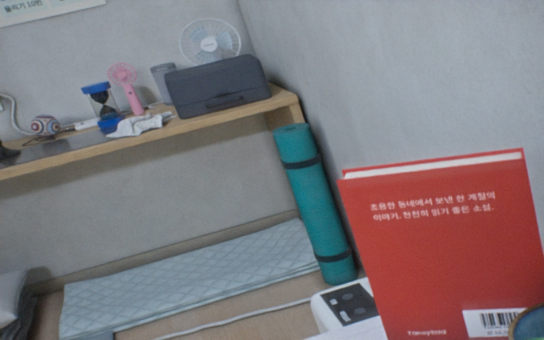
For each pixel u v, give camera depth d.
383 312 0.539
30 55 2.216
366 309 0.942
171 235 2.550
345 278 2.046
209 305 2.122
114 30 2.249
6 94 2.240
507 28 0.796
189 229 2.559
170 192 2.490
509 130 0.888
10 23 2.164
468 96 0.959
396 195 0.485
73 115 2.313
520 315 0.439
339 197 2.029
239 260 2.328
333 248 2.000
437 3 0.936
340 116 1.646
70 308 2.210
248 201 2.576
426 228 0.492
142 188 2.460
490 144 0.955
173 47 2.312
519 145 0.880
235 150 2.492
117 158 2.400
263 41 2.154
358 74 1.384
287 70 1.995
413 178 0.475
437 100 1.065
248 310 2.034
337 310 0.957
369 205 0.494
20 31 2.184
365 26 1.235
